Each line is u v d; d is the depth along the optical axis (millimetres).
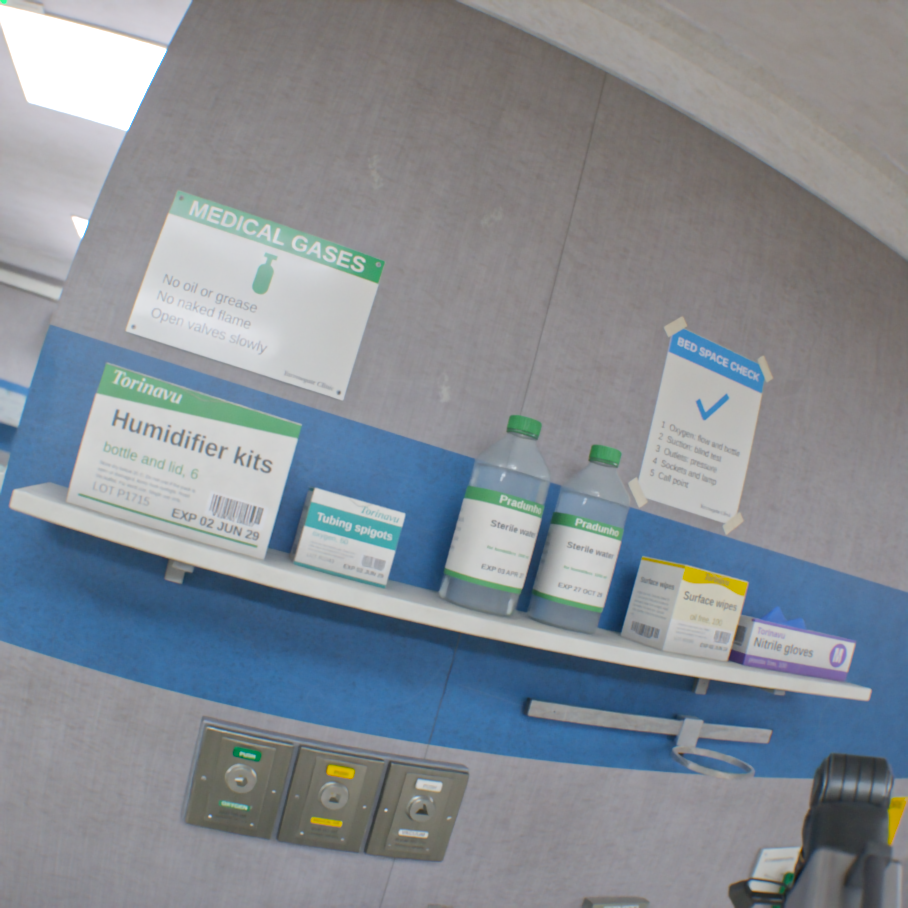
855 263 1365
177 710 933
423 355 1058
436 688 1055
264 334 982
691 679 1205
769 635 1064
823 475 1314
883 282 1395
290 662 987
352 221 1027
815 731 1312
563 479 1127
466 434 1077
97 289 911
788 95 1200
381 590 854
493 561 918
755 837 1263
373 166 1038
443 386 1067
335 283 1015
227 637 960
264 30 985
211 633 953
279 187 993
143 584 925
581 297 1144
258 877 957
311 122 1009
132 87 1818
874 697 1374
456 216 1079
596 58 1156
